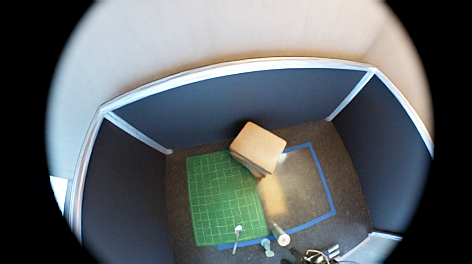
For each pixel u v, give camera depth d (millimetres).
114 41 205
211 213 600
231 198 642
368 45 372
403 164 291
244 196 645
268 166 498
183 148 814
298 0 233
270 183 676
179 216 588
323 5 238
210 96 447
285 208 596
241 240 517
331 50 418
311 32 340
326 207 564
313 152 751
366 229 425
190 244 503
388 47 278
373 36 316
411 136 250
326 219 527
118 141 390
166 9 202
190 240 516
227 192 660
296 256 339
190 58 365
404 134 288
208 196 650
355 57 454
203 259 458
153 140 634
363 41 354
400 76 273
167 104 424
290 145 788
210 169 732
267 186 669
